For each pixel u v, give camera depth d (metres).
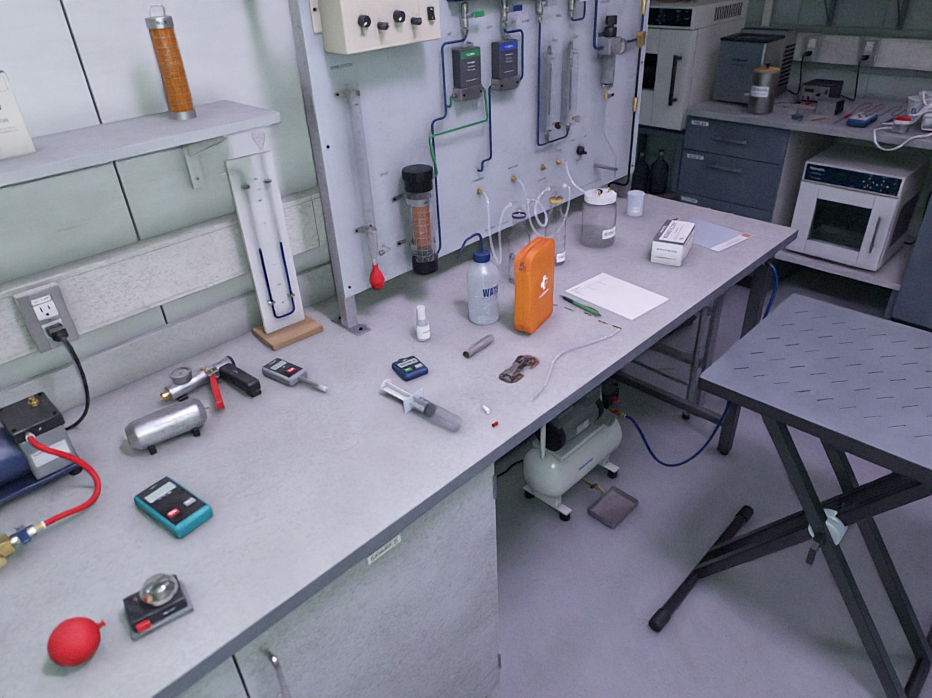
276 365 1.407
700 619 1.880
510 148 1.741
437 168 1.522
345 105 1.342
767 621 1.865
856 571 1.995
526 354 1.443
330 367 1.433
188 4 1.257
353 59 1.318
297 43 1.251
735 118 3.165
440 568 1.252
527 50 1.659
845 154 3.152
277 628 0.984
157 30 1.127
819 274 3.672
